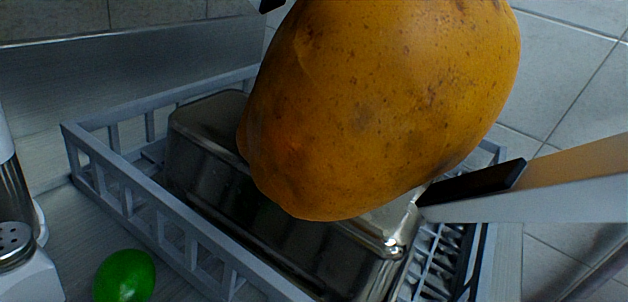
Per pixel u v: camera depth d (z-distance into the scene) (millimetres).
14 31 423
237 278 381
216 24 694
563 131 589
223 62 766
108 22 518
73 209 408
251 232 384
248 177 357
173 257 362
